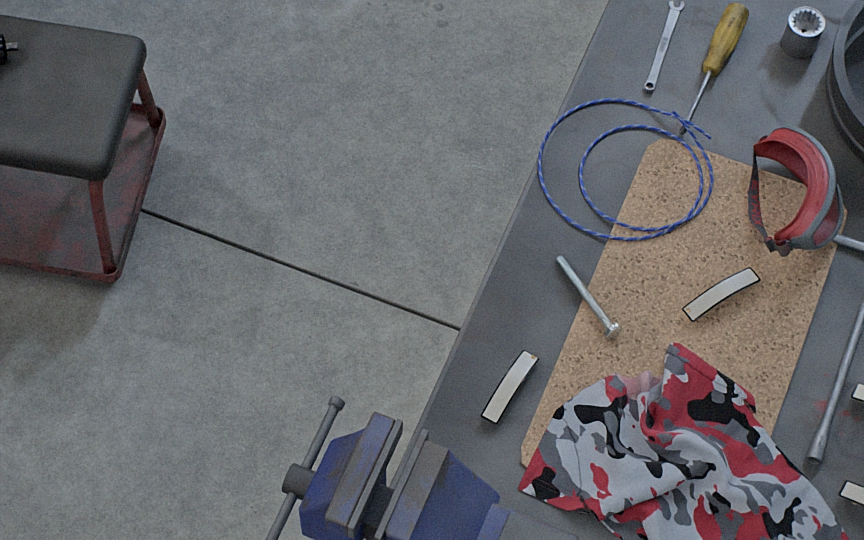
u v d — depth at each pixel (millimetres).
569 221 2060
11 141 2685
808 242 1982
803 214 1984
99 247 2852
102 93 2725
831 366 1976
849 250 2044
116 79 2737
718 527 1882
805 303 2008
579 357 1978
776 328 1994
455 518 1757
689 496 1897
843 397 1959
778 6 2205
